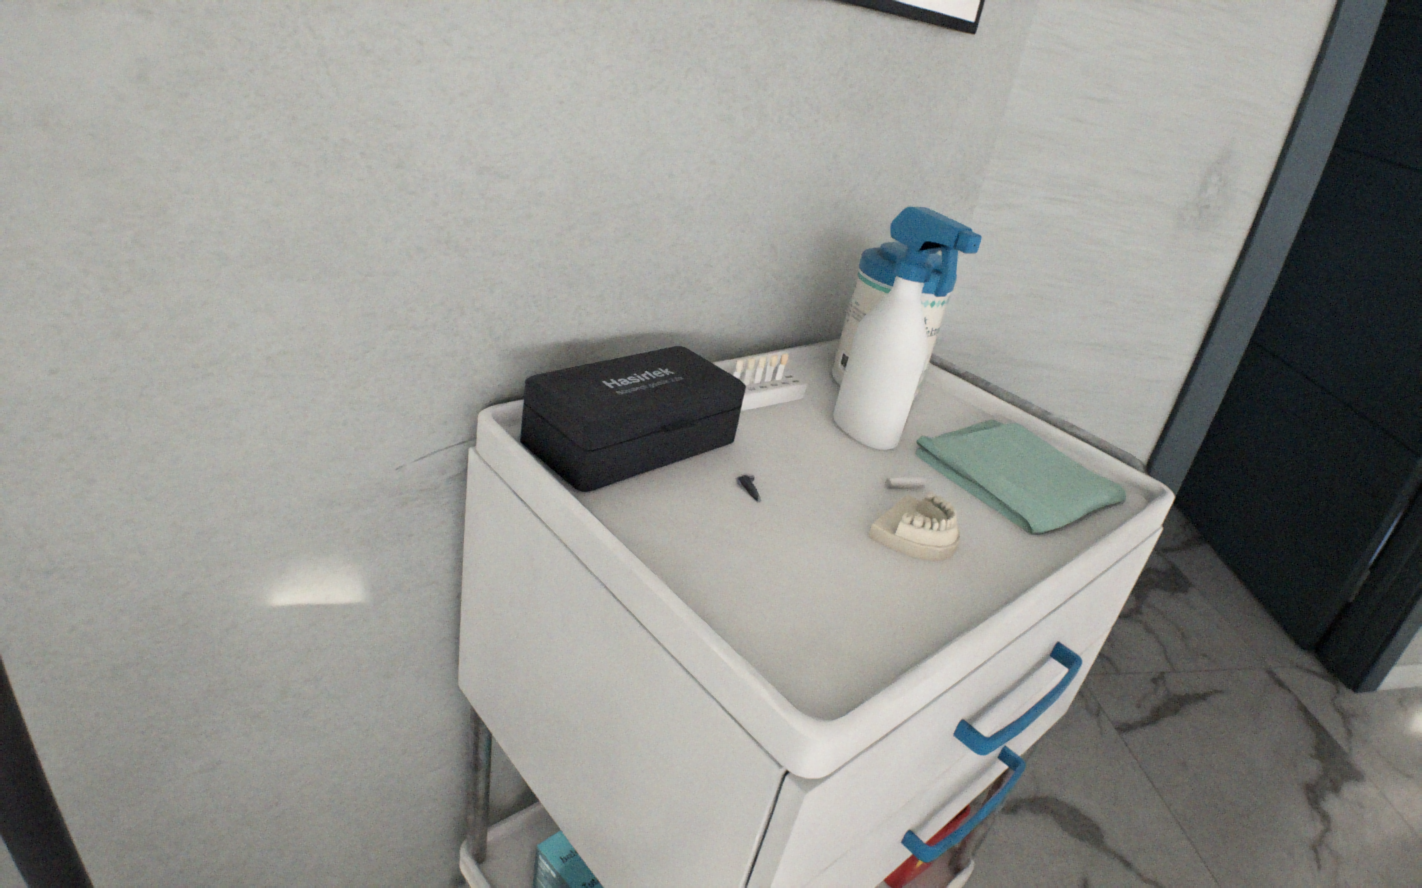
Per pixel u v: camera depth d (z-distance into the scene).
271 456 0.637
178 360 0.557
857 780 0.512
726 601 0.564
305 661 0.746
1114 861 1.393
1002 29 1.028
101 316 0.510
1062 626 0.706
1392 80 1.968
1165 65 1.117
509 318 0.731
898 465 0.788
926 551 0.649
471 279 0.689
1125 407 1.387
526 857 0.989
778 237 0.922
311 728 0.786
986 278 1.232
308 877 0.875
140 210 0.499
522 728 0.740
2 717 0.276
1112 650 1.947
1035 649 0.676
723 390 0.718
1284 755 1.696
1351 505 1.975
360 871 0.930
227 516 0.633
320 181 0.571
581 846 0.694
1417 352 1.833
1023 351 1.302
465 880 1.085
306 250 0.586
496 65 0.619
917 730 0.549
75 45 0.435
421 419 0.717
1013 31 1.046
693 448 0.721
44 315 0.485
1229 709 1.812
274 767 0.775
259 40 0.503
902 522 0.652
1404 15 1.928
